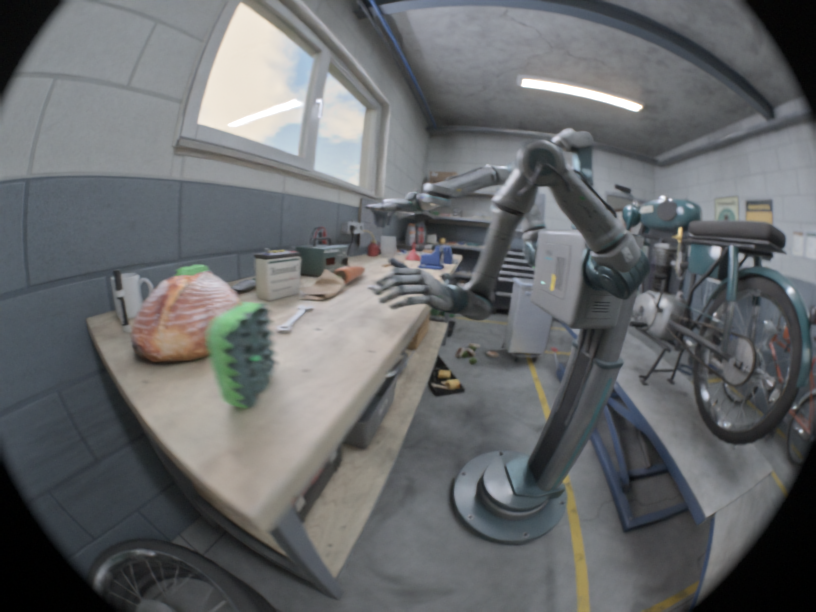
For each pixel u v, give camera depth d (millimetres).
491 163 3552
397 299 734
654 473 631
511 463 867
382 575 460
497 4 915
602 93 1686
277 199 992
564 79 1761
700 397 498
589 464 888
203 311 308
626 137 2446
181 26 302
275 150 985
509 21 1188
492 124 3334
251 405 231
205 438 167
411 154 2878
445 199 691
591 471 837
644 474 653
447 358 2212
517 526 612
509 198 445
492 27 1309
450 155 3700
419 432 1284
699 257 619
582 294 506
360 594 371
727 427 282
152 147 417
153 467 396
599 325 519
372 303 679
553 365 2038
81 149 206
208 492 125
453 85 2385
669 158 2078
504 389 1714
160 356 243
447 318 2423
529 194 429
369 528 670
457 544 596
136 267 446
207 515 468
